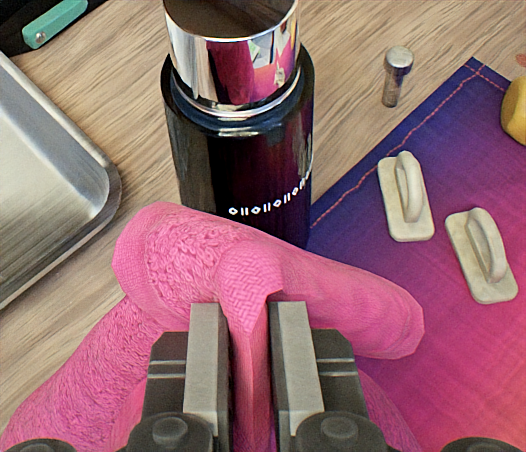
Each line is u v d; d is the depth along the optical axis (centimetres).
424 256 40.5
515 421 36.0
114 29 50.1
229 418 14.4
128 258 19.1
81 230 39.9
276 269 16.9
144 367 23.1
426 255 40.5
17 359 39.7
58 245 39.6
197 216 18.9
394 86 43.9
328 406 14.4
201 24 29.6
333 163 43.9
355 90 46.2
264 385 16.4
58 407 27.7
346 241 41.2
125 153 45.4
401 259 40.5
